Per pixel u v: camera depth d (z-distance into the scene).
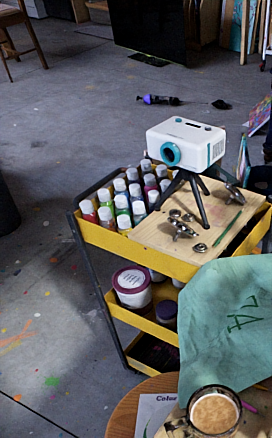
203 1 3.703
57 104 3.044
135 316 1.097
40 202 2.202
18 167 2.429
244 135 2.300
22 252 1.926
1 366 1.503
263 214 0.984
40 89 3.216
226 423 0.521
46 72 3.461
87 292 1.772
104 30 4.314
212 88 3.391
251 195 0.945
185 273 0.832
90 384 1.469
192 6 3.792
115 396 1.442
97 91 3.241
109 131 2.791
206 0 3.738
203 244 0.802
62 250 1.949
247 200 0.930
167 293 1.243
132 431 0.795
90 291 1.777
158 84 3.396
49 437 1.331
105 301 1.116
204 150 0.717
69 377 1.485
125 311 1.105
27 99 3.079
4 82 3.277
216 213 0.891
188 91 3.325
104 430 1.356
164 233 0.836
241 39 3.640
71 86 3.284
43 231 2.038
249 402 0.617
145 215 0.928
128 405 0.829
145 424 0.803
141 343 1.450
